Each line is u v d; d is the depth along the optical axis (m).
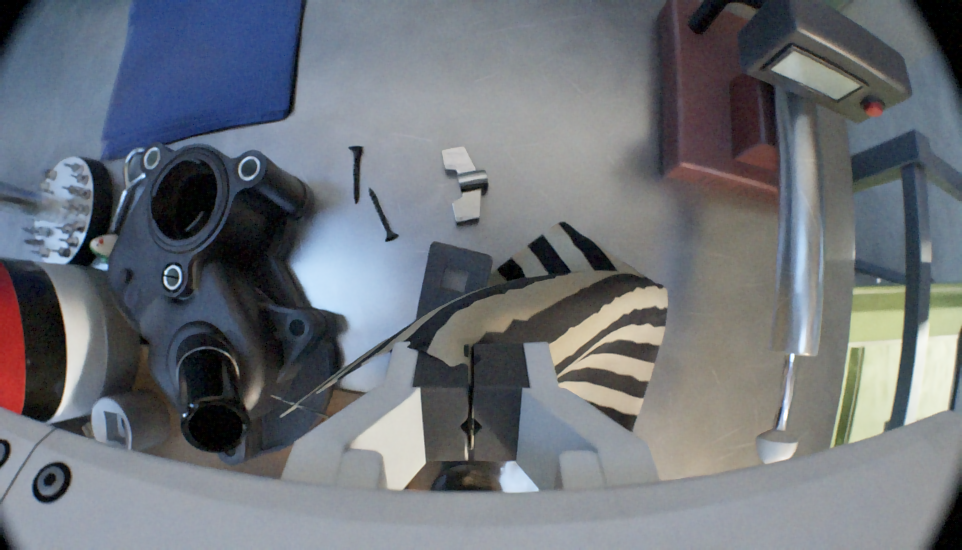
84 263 0.253
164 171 0.195
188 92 0.256
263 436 0.241
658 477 0.060
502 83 0.264
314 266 0.260
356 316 0.259
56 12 0.269
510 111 0.263
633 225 0.261
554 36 0.265
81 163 0.241
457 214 0.251
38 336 0.158
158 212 0.195
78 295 0.201
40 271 0.177
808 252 0.173
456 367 0.088
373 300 0.259
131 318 0.194
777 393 0.257
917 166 0.351
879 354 0.942
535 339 0.129
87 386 0.201
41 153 0.263
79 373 0.191
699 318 0.259
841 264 0.261
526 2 0.266
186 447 0.251
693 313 0.259
